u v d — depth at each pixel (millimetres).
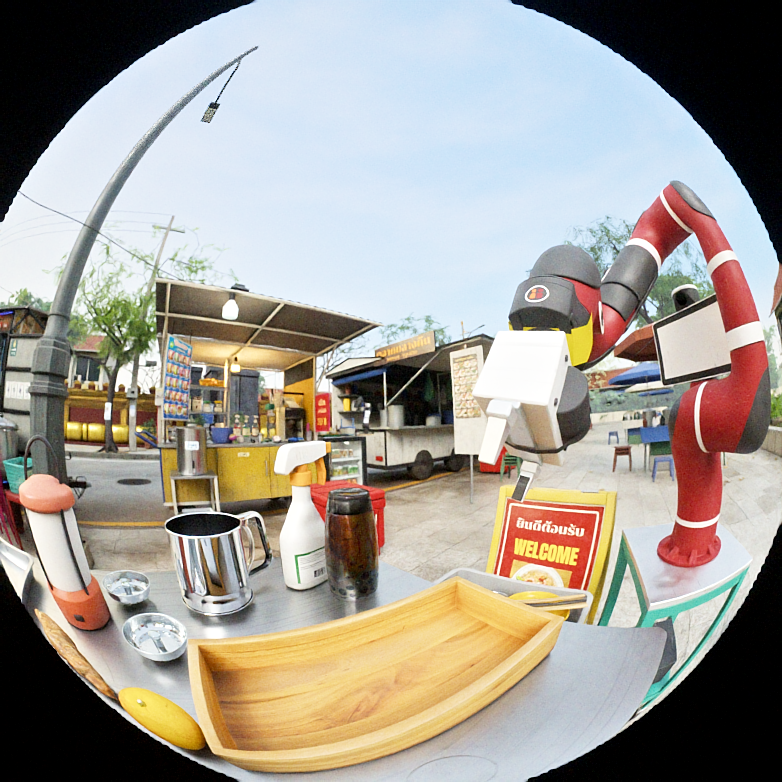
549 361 188
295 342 2817
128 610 180
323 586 361
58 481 156
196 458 1997
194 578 235
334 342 2930
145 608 202
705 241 188
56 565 99
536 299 220
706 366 319
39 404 791
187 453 1954
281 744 66
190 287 1535
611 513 610
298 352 3066
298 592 337
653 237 322
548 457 240
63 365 981
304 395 3382
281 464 368
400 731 80
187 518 312
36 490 111
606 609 506
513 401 191
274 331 2455
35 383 764
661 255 324
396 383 6625
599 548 598
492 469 4983
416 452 4819
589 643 156
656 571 308
